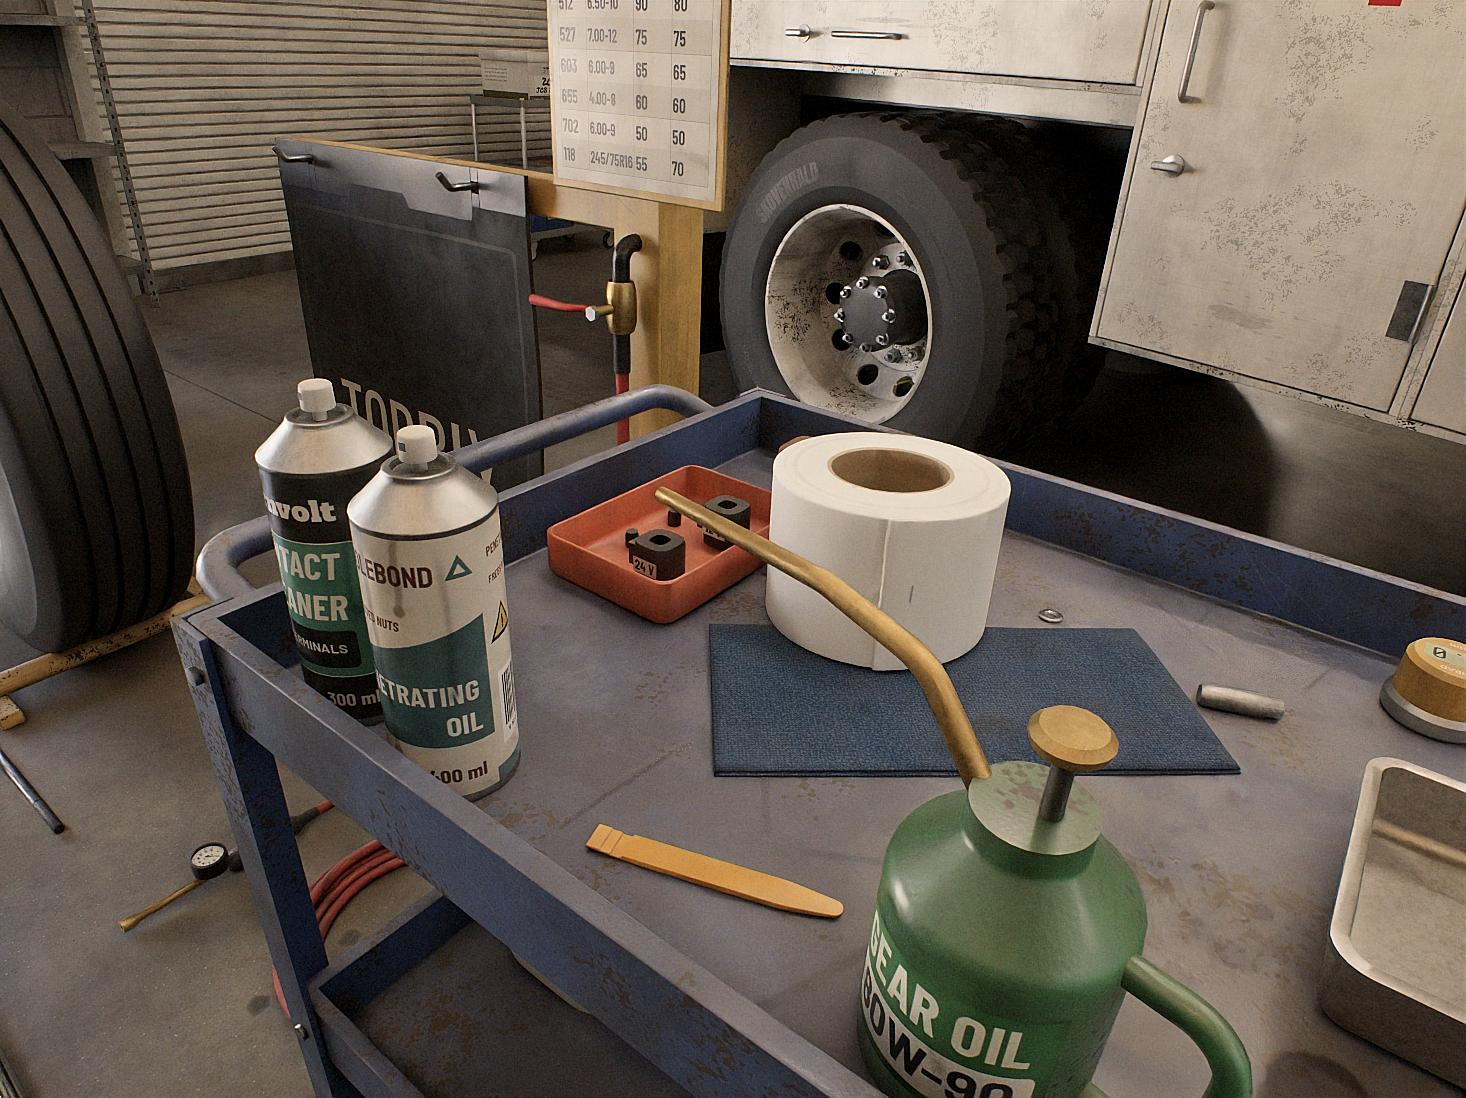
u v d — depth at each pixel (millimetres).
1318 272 1670
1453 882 445
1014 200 2238
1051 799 298
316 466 450
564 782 492
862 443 651
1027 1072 304
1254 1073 363
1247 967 407
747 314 2779
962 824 315
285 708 468
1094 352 2511
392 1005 721
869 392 2802
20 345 1358
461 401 1407
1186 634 650
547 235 5395
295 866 636
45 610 1585
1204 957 411
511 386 1326
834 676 583
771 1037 312
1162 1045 372
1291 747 544
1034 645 625
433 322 1377
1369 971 353
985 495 576
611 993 361
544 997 734
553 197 1176
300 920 655
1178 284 1860
